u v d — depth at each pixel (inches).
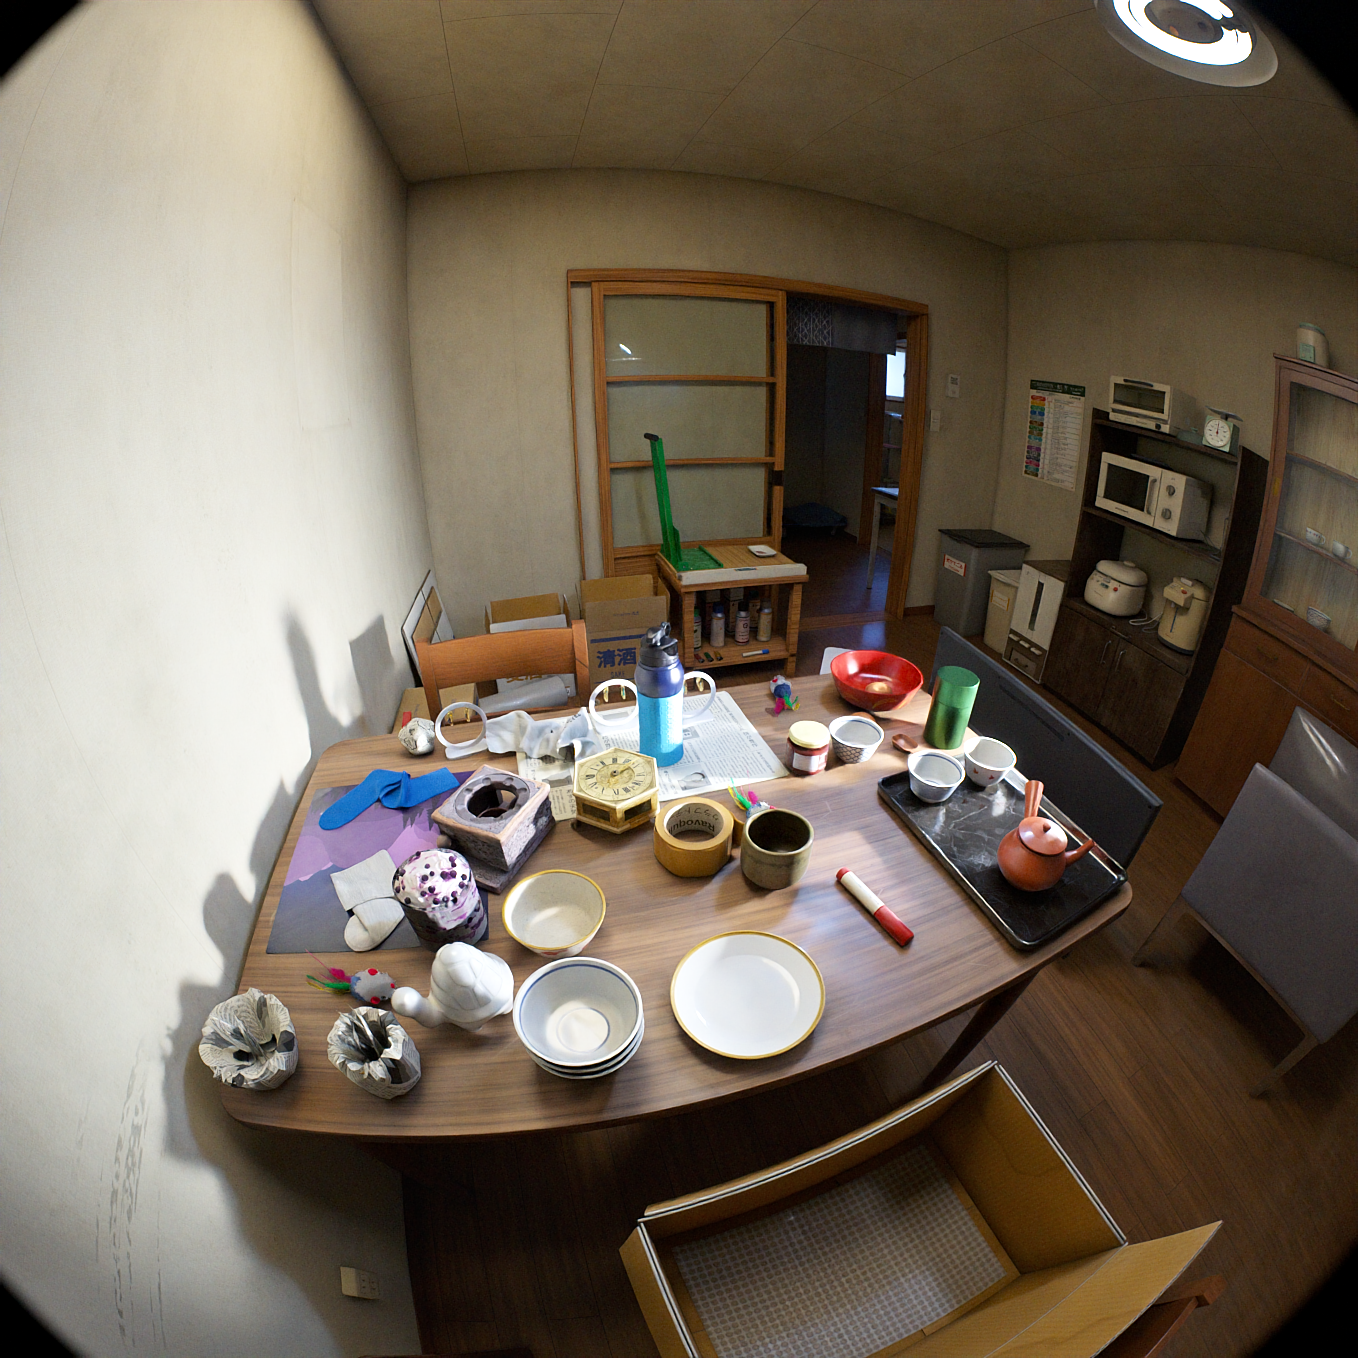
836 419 189.46
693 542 109.56
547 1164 33.83
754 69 38.91
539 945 23.54
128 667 17.21
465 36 27.53
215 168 15.72
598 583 104.02
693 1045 19.65
